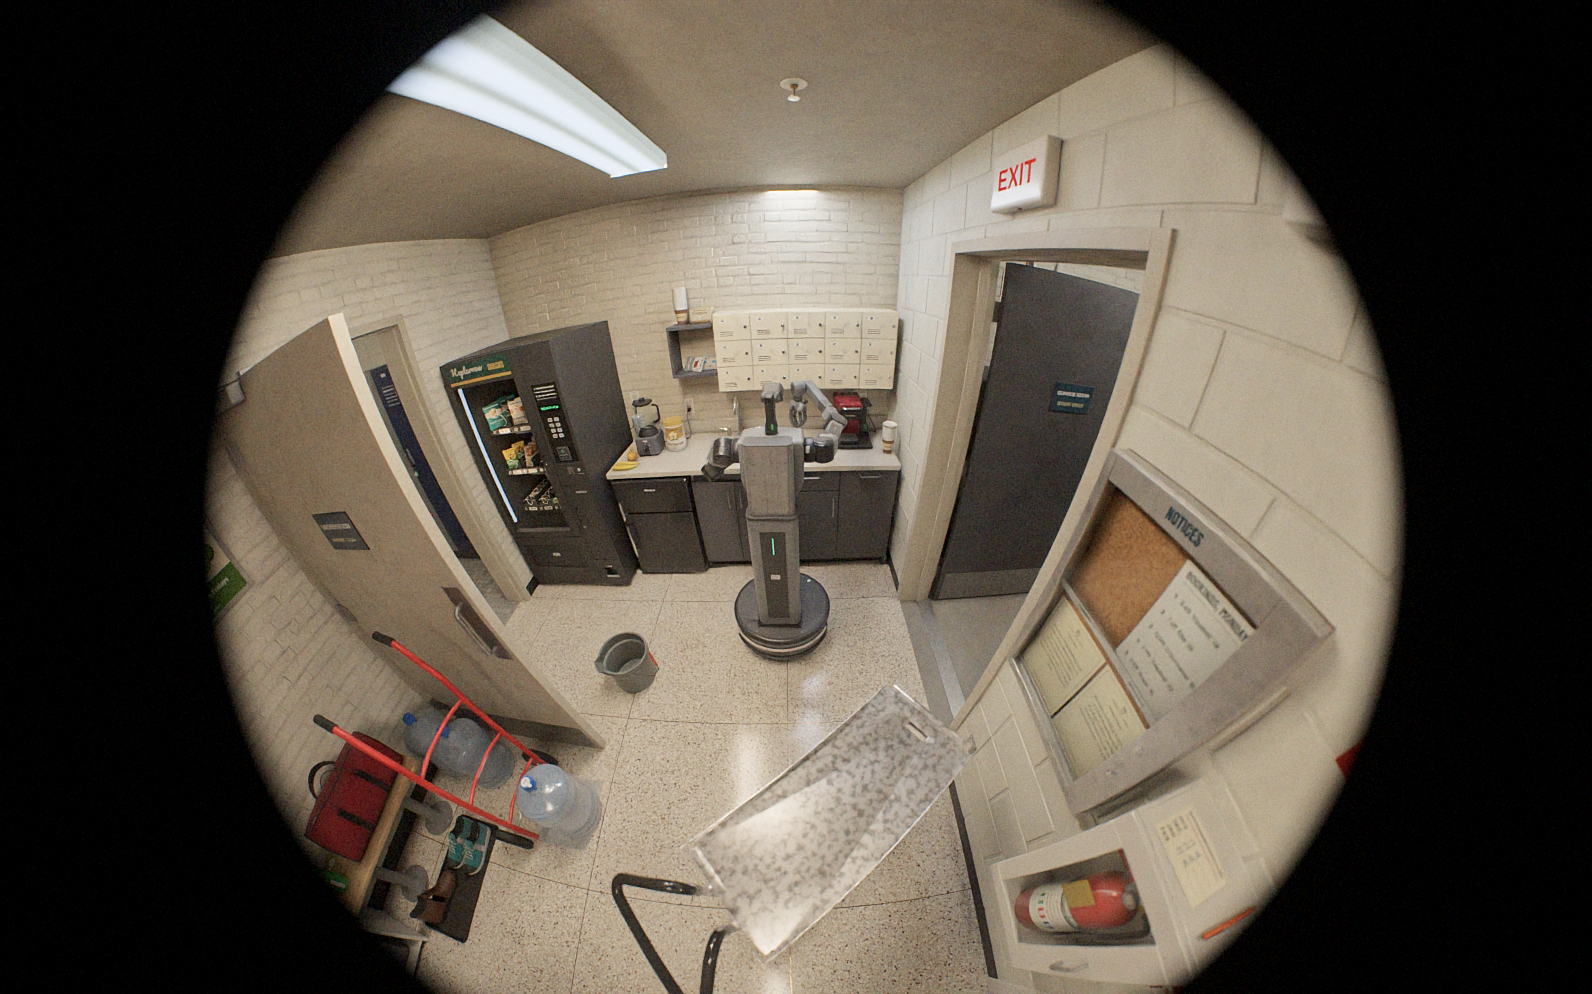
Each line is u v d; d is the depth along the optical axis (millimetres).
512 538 2394
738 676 2109
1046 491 2036
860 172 1553
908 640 2304
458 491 1893
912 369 2099
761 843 744
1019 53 428
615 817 1405
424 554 848
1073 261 818
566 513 2257
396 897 789
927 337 1805
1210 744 397
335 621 995
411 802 1051
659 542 2601
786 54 543
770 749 1749
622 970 859
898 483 2559
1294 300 244
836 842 746
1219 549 392
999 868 725
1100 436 711
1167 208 410
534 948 845
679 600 2598
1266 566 330
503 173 912
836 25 431
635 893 1135
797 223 1969
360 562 862
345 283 906
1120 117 411
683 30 416
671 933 1017
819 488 2438
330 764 796
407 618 1040
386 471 677
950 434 1841
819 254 2087
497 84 354
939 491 2048
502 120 487
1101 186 544
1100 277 2075
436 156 593
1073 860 483
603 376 2240
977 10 327
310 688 805
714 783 1592
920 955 947
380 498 722
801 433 1651
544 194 1303
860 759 925
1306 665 260
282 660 700
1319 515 259
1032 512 2127
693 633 2362
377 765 897
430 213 990
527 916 950
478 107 399
